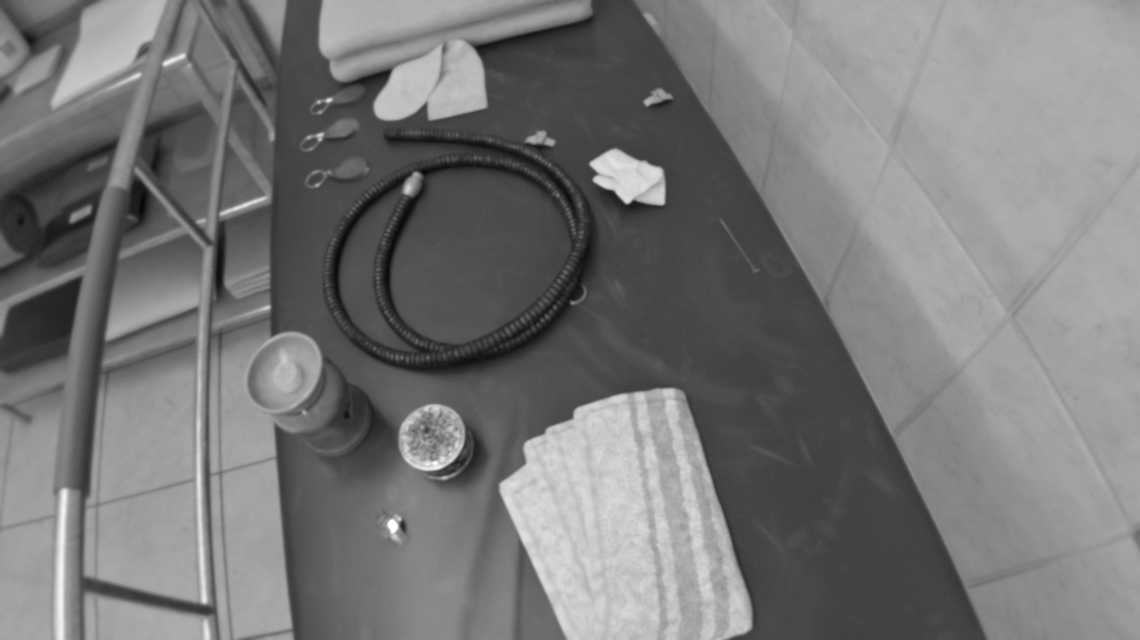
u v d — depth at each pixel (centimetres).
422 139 77.0
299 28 96.4
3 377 143.9
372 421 58.0
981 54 40.8
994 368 50.0
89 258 43.2
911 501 49.0
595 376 58.4
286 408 47.2
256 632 120.3
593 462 51.3
